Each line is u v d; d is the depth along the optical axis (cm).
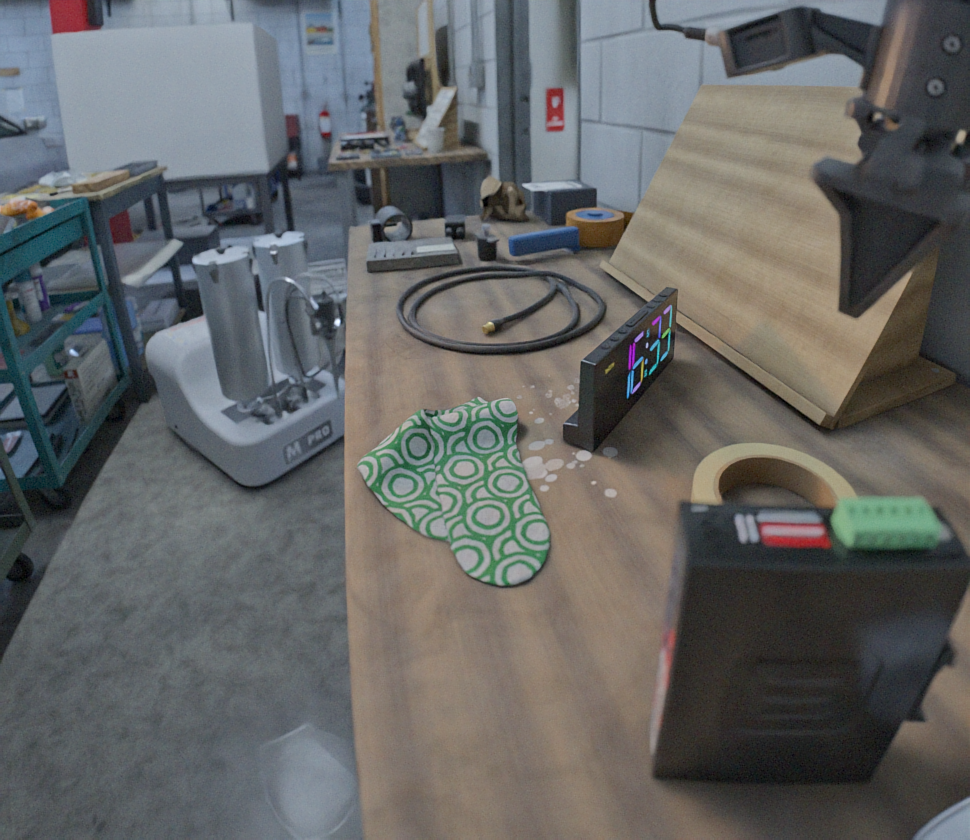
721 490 36.8
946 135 21.9
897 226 21.8
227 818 68.4
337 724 87.8
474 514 35.2
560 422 46.4
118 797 67.9
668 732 18.4
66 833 61.5
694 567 16.0
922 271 48.0
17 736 73.5
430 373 54.7
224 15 668.6
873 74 22.6
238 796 72.3
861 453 40.4
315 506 146.0
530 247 88.8
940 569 14.8
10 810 63.0
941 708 20.7
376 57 364.1
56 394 166.5
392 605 28.6
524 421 46.6
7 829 60.9
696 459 41.0
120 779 70.8
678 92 97.0
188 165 248.0
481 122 253.4
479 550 32.4
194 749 79.0
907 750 19.2
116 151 234.9
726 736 18.1
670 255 71.3
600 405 41.9
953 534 16.0
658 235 75.4
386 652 25.7
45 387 170.2
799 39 23.9
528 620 27.9
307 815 71.0
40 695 82.1
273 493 150.2
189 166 248.3
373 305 72.1
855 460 39.7
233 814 69.2
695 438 43.6
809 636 16.2
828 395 44.2
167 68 235.0
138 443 168.6
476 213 244.4
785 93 64.7
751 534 16.9
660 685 19.5
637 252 78.1
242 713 87.5
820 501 34.7
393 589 29.7
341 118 751.5
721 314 59.1
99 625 101.1
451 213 367.5
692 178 74.1
